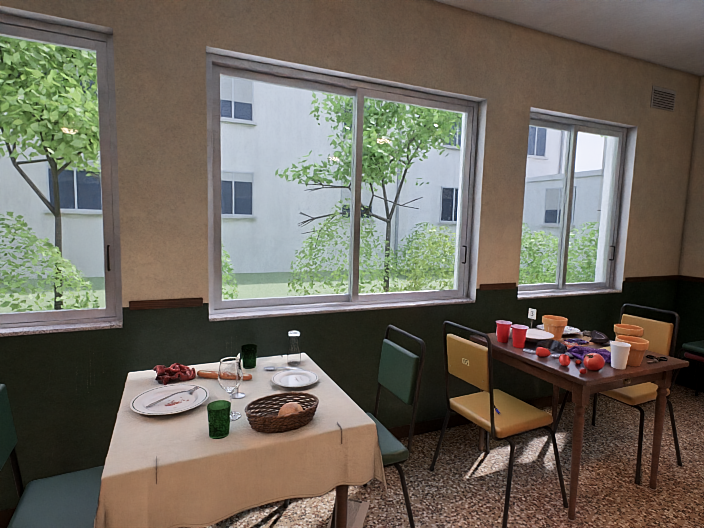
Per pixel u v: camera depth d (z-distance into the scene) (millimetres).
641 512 2133
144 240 2033
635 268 3627
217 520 1210
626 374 2007
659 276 3766
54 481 1528
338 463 1386
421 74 2568
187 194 2091
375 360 2643
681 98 3640
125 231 1995
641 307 2780
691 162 3789
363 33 2386
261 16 2150
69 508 1390
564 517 2076
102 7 1871
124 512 1127
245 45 2132
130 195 1989
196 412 1479
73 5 1828
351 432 1397
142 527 1129
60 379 1950
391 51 2469
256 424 1334
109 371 2029
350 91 2526
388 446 1813
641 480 2403
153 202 2032
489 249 2935
